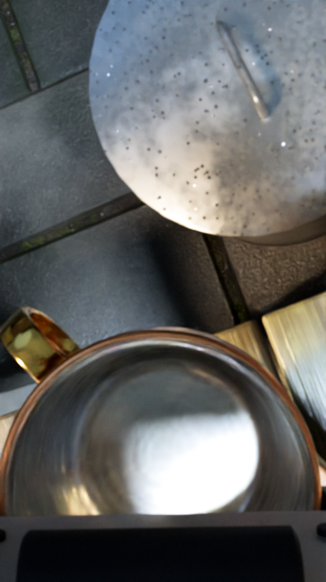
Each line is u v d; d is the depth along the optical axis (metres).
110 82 0.932
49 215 1.372
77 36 1.361
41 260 1.374
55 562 0.184
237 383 0.348
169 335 0.266
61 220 1.368
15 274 1.383
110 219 1.353
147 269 1.342
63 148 1.367
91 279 1.359
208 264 1.324
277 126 0.897
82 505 0.348
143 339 0.266
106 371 0.345
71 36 1.363
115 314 1.352
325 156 0.889
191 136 0.913
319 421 0.485
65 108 1.366
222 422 0.351
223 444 0.351
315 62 0.889
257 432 0.350
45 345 0.280
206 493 0.350
